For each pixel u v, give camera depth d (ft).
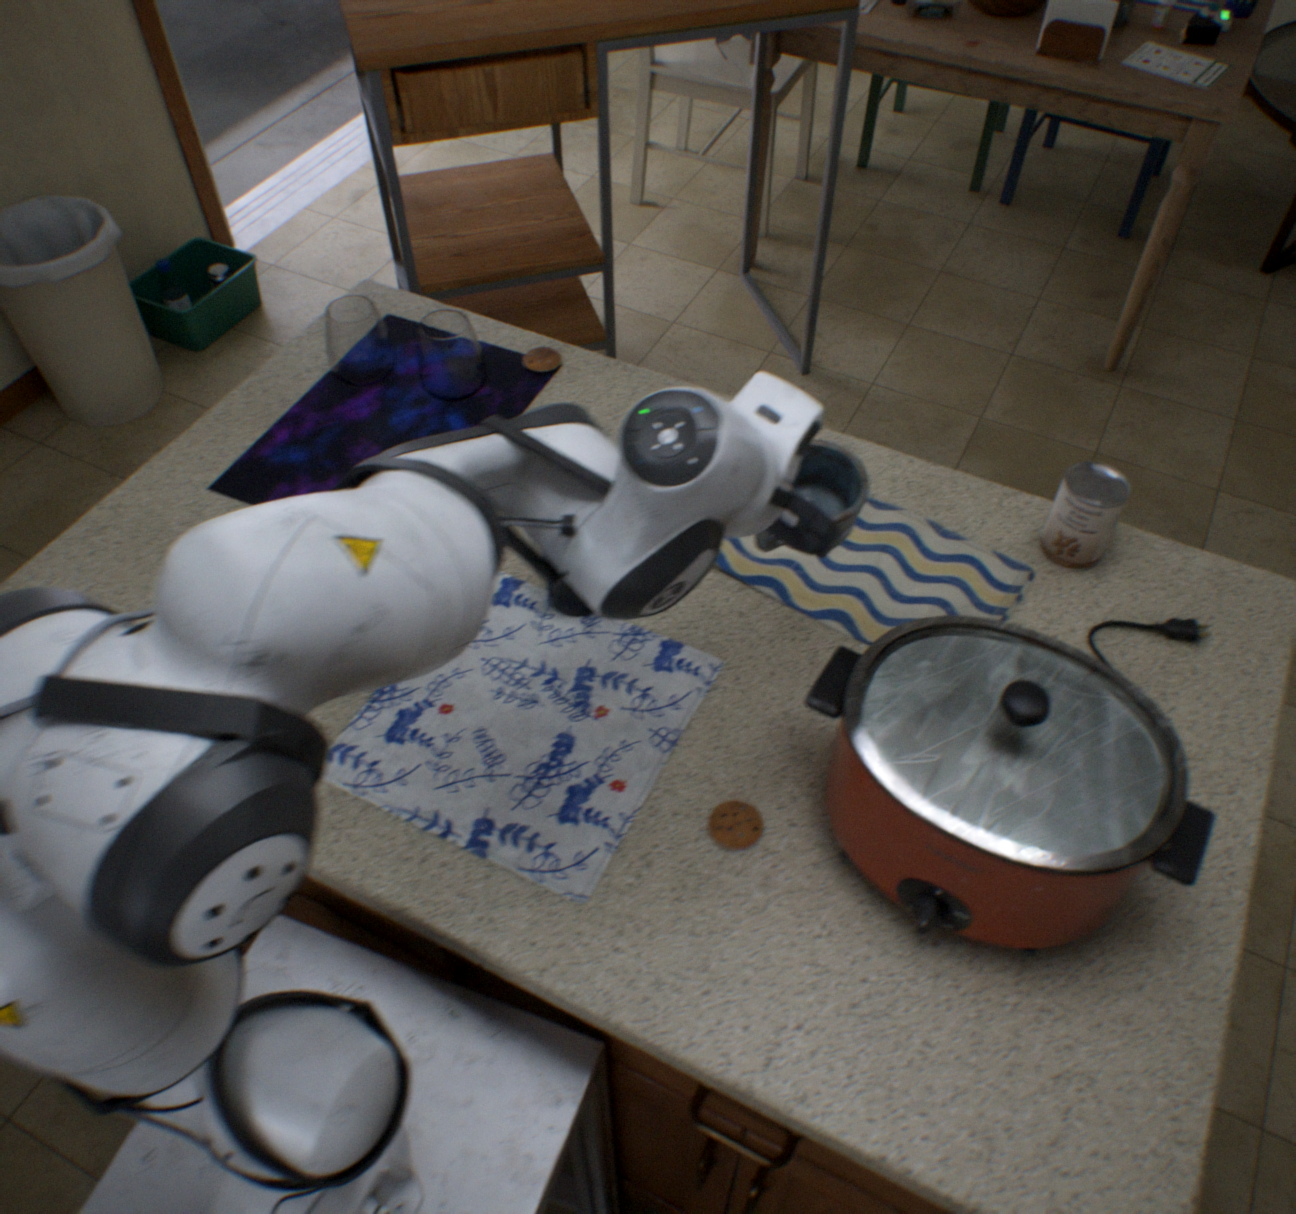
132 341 9.092
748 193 10.169
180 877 1.512
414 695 3.967
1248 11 8.978
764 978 3.314
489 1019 3.652
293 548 1.714
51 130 8.924
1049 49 8.520
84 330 8.686
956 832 2.976
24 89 8.601
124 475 9.041
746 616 4.220
